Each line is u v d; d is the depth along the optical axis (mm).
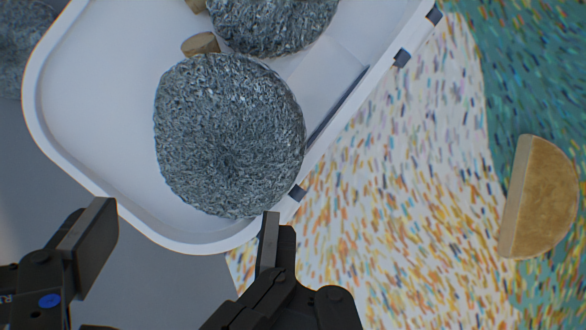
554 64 559
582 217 569
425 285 556
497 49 552
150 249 530
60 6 513
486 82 553
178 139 291
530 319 568
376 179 547
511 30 553
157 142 299
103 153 337
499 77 554
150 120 338
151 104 338
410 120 547
